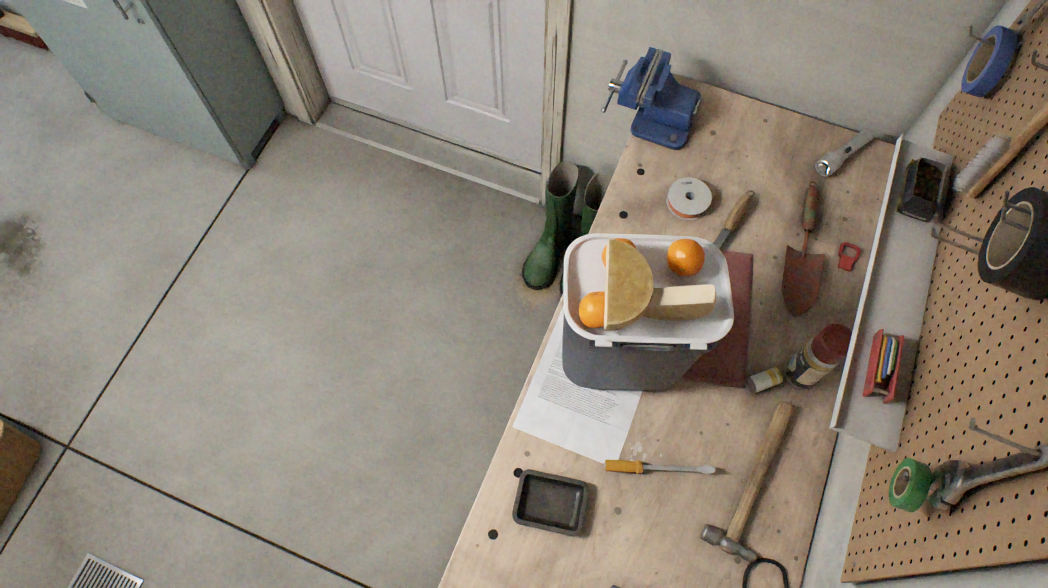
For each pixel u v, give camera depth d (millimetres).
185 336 2438
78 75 2504
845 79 1640
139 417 2324
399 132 2774
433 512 2211
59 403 2341
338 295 2502
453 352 2420
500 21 2088
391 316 2472
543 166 2419
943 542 821
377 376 2385
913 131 1652
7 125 2792
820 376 1361
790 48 1626
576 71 1971
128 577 2122
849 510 1206
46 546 2159
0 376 2377
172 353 2414
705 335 1133
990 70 1130
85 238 2589
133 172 2704
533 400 1429
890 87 1610
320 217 2627
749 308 1508
